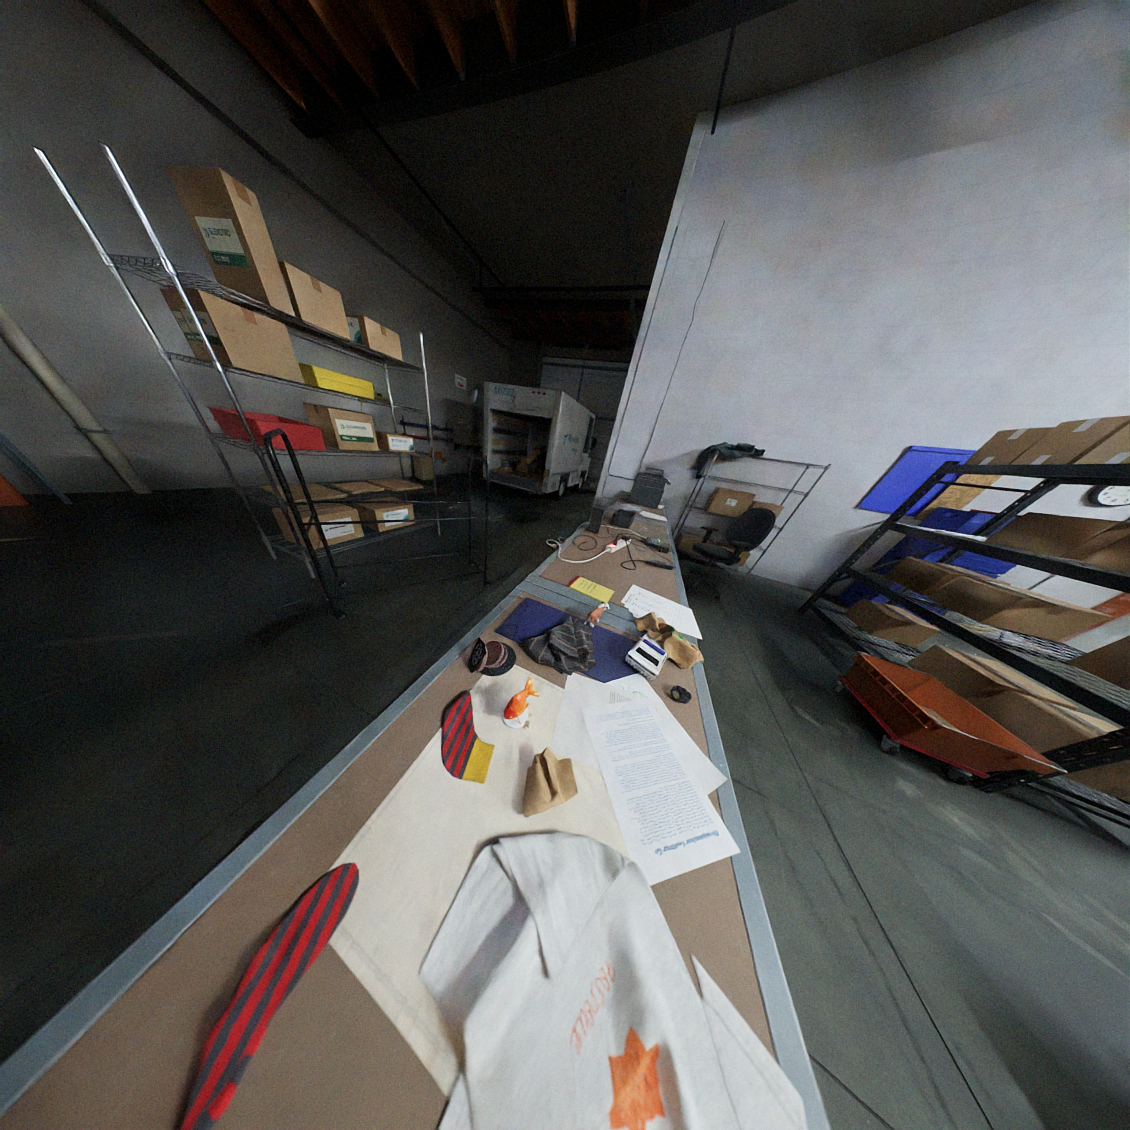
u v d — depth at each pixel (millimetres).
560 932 335
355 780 438
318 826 389
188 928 316
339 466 4845
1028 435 1895
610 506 2839
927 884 1125
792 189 2582
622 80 2512
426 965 309
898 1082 773
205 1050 262
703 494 3868
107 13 2463
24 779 999
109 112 2582
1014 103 2161
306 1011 284
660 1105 274
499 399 5161
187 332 1577
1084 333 2377
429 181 3830
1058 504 2755
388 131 3343
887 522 2493
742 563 3720
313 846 372
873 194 2449
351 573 2344
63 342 2619
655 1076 283
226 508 3105
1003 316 2454
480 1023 275
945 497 2947
